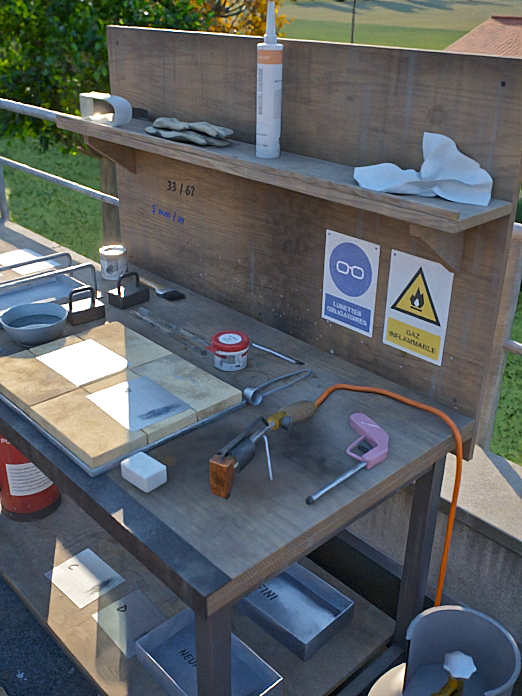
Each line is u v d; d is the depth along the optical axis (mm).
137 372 1444
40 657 1821
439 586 1469
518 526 1546
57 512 1995
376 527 1847
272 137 1442
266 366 1547
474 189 1208
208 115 1672
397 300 1419
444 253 1237
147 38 1752
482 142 1190
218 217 1756
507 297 1647
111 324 1648
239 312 1806
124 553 1854
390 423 1350
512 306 1655
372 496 1187
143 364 1479
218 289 1842
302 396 1435
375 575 1899
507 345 1691
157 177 1893
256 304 1748
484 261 1253
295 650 1572
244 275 1748
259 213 1643
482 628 1243
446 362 1378
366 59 1308
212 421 1344
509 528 1540
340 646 1600
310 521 1097
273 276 1672
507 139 1156
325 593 1710
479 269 1265
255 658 1515
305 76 1424
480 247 1251
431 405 1411
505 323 1673
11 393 1366
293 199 1550
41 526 1942
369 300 1473
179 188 1837
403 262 1380
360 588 1962
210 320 1758
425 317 1381
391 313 1440
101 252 1972
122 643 1597
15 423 1330
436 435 1316
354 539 1913
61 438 1249
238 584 1002
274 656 1573
